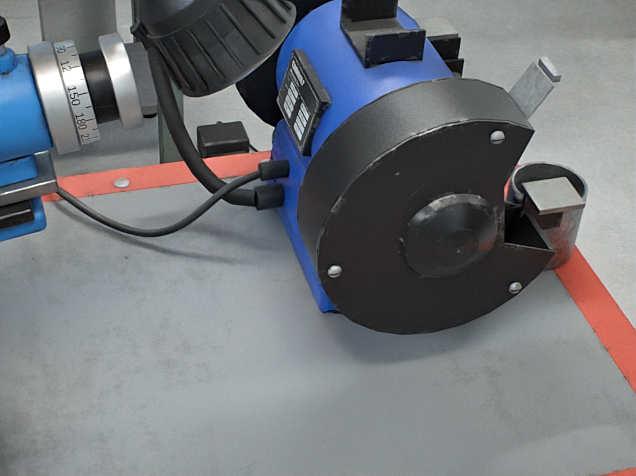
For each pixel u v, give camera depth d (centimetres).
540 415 85.5
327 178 76.3
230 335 90.3
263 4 74.2
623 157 251.3
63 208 101.5
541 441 83.6
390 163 73.8
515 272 83.9
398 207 76.4
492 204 78.8
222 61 73.8
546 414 85.6
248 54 73.9
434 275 80.5
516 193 95.1
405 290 81.8
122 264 96.2
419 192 76.1
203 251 98.0
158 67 98.1
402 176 74.8
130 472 79.5
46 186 73.3
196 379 86.6
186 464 80.3
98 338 89.4
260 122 254.5
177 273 95.7
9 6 288.7
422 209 77.1
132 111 71.2
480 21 295.2
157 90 98.8
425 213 77.0
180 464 80.3
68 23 216.7
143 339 89.5
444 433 83.7
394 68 83.8
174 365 87.5
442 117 73.8
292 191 96.1
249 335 90.5
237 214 102.1
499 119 74.4
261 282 95.3
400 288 81.5
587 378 88.7
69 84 69.3
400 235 78.2
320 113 84.7
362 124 76.0
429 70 84.4
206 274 95.7
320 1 95.2
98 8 218.5
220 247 98.5
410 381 87.5
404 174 74.7
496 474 81.0
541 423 84.9
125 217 101.0
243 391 85.9
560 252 97.2
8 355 87.5
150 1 73.1
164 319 91.4
